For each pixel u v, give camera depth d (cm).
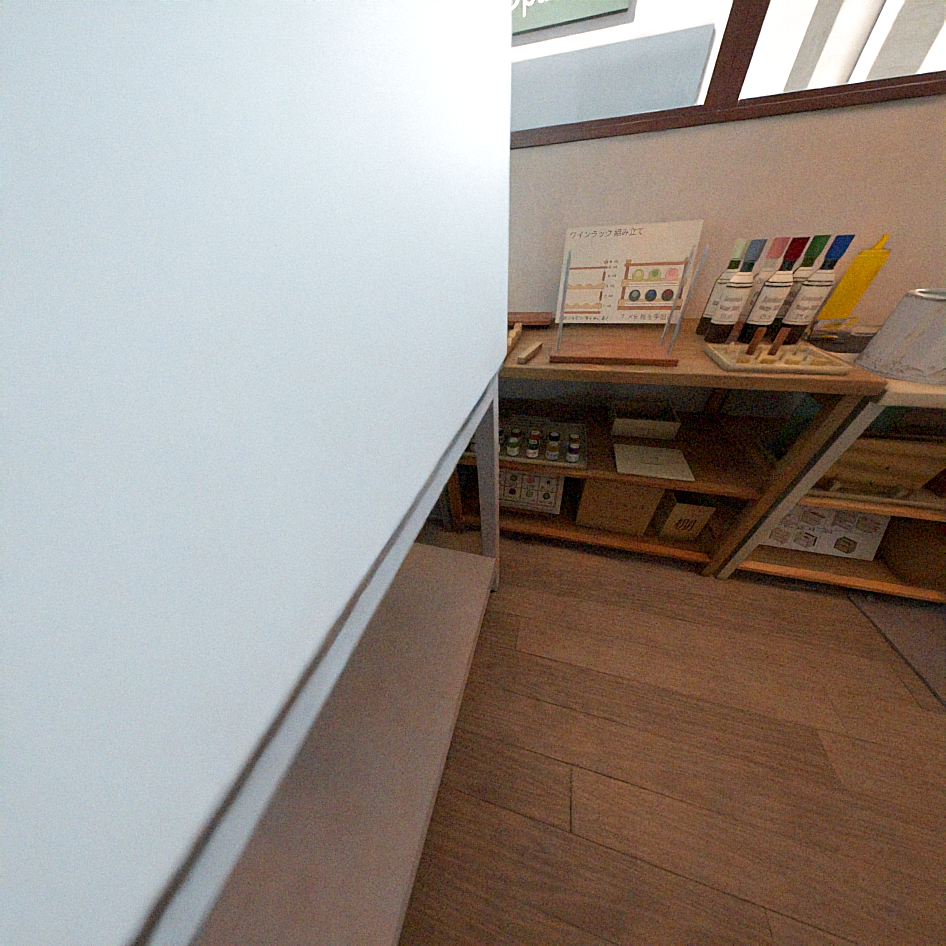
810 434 74.3
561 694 87.7
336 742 63.5
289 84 11.5
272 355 12.4
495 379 60.5
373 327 18.4
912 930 56.2
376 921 46.4
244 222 10.7
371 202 16.7
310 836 53.5
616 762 75.9
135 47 7.7
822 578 101.9
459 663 74.4
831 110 77.9
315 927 46.3
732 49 77.5
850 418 70.2
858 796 69.6
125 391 8.3
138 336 8.4
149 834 10.4
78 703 8.3
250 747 13.9
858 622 99.6
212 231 9.8
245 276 10.9
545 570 120.7
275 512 13.5
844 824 66.5
